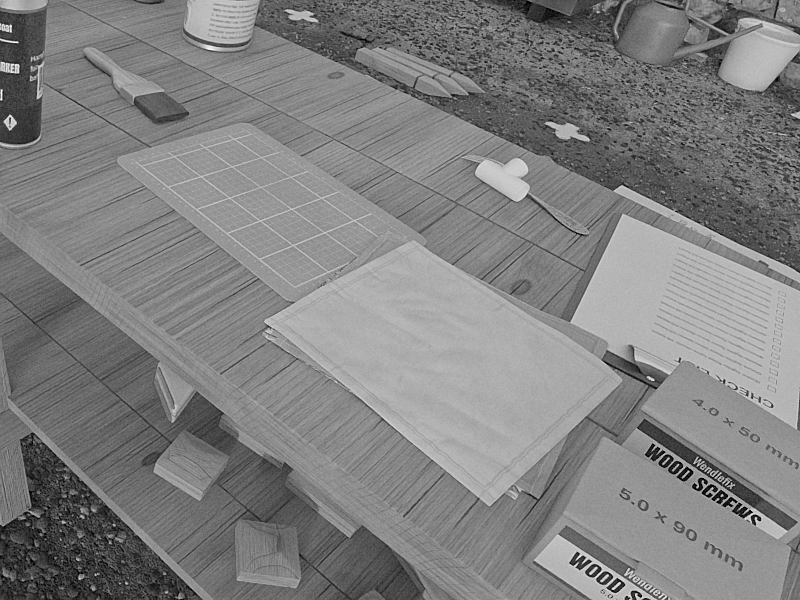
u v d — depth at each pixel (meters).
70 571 1.316
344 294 0.737
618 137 2.887
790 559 0.548
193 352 0.664
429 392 0.646
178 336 0.677
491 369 0.675
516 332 0.718
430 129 1.042
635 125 2.995
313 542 1.104
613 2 4.061
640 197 2.413
